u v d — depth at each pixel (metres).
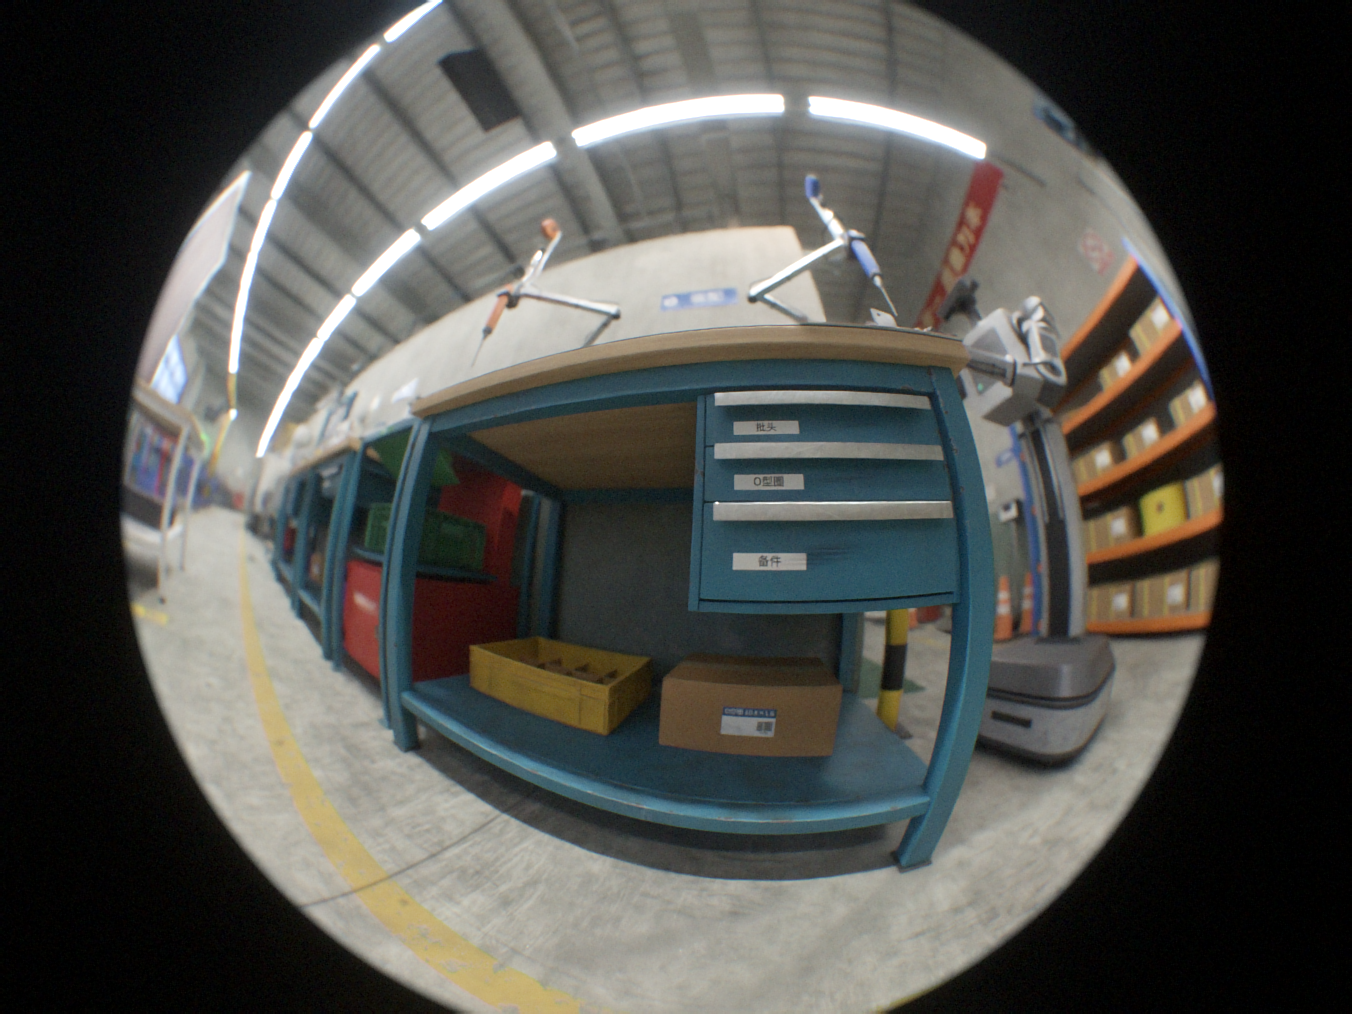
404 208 2.126
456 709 0.479
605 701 0.532
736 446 0.391
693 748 0.490
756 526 0.384
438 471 0.837
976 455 0.314
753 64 0.906
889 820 0.213
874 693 1.024
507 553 1.083
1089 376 0.693
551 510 1.185
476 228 2.956
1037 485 0.521
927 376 0.365
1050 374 0.281
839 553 0.350
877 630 2.710
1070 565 0.370
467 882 0.144
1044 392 0.310
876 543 0.340
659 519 1.139
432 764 0.403
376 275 1.452
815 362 0.415
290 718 0.225
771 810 0.287
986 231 1.244
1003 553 2.002
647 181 2.641
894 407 0.375
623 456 0.851
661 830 0.376
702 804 0.315
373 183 1.425
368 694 0.550
